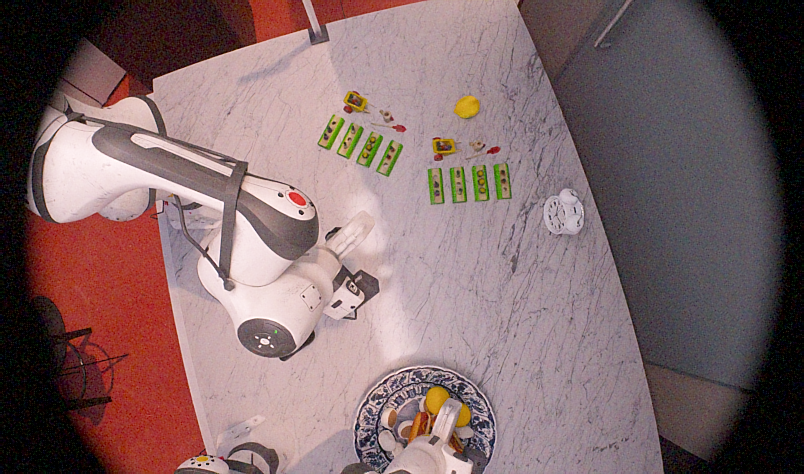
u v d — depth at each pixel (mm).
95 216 1732
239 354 883
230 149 959
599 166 1049
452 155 951
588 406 858
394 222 927
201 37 1377
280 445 799
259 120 970
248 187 359
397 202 935
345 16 1877
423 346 883
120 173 292
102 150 279
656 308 930
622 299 895
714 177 640
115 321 1654
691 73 620
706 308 737
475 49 996
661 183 804
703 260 722
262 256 376
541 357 877
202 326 893
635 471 830
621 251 1044
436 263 912
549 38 1197
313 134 962
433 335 887
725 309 677
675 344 872
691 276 770
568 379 869
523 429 853
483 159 949
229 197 337
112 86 1798
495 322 890
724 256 657
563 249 915
